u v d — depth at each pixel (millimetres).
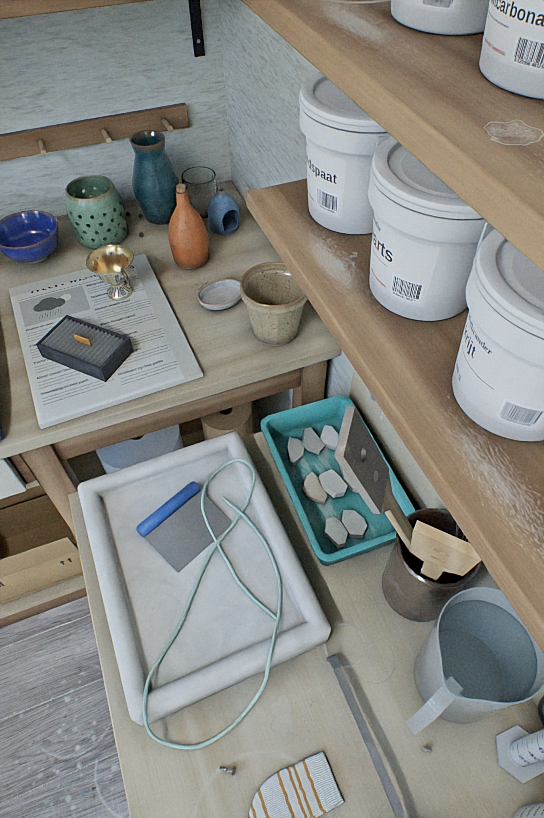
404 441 467
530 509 408
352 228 612
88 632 1618
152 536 897
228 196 1269
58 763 1417
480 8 385
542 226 257
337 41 393
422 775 732
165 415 1092
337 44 389
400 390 479
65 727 1467
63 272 1227
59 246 1287
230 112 1312
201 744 749
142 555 888
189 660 790
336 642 837
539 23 304
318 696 791
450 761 742
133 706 734
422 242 460
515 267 382
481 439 447
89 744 1443
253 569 873
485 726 768
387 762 741
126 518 928
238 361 1060
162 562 880
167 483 970
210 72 1259
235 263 1248
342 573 904
